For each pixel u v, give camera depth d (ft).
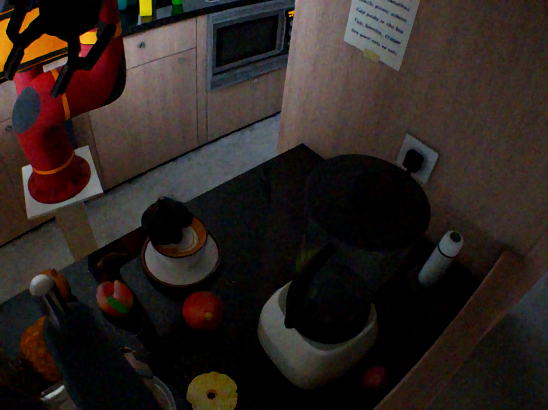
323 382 1.979
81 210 3.912
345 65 2.808
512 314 5.842
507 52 1.843
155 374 2.061
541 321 5.746
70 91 2.762
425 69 2.323
